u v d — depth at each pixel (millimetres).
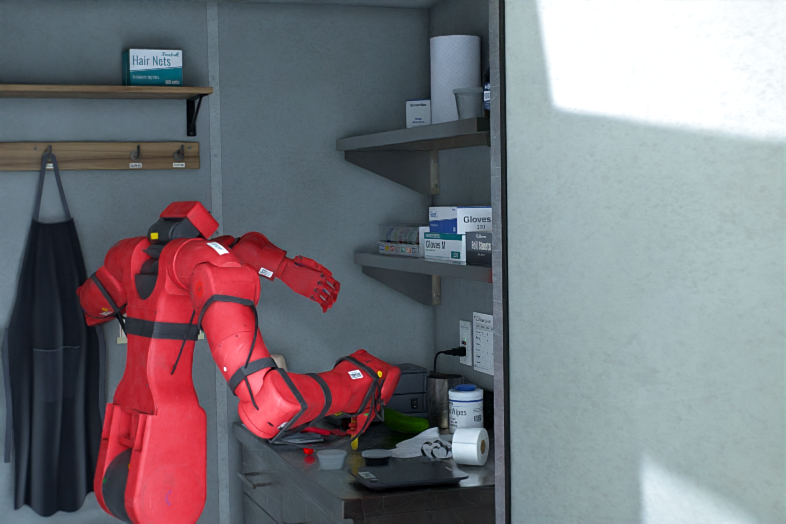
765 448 1131
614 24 1322
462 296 3357
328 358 3455
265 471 3134
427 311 3547
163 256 2447
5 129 3146
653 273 1275
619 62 1316
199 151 3312
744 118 1141
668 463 1264
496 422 1586
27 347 3125
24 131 3162
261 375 2194
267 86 3366
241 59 3339
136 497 2409
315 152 3418
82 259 3168
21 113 3158
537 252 1482
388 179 3492
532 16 1473
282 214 3395
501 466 1579
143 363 2482
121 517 2499
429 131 2778
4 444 3178
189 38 3291
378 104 3473
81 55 3201
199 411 2480
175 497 2455
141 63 3114
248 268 2349
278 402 2164
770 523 1129
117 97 3195
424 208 3531
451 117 3089
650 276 1280
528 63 1485
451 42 3079
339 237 3451
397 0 3406
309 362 3437
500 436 1578
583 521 1412
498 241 1564
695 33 1200
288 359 3417
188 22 3288
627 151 1309
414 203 3521
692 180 1213
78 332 3157
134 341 2522
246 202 3360
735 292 1161
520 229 1517
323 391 2284
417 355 3543
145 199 3270
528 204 1497
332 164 3436
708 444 1205
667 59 1241
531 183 1489
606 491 1368
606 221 1349
